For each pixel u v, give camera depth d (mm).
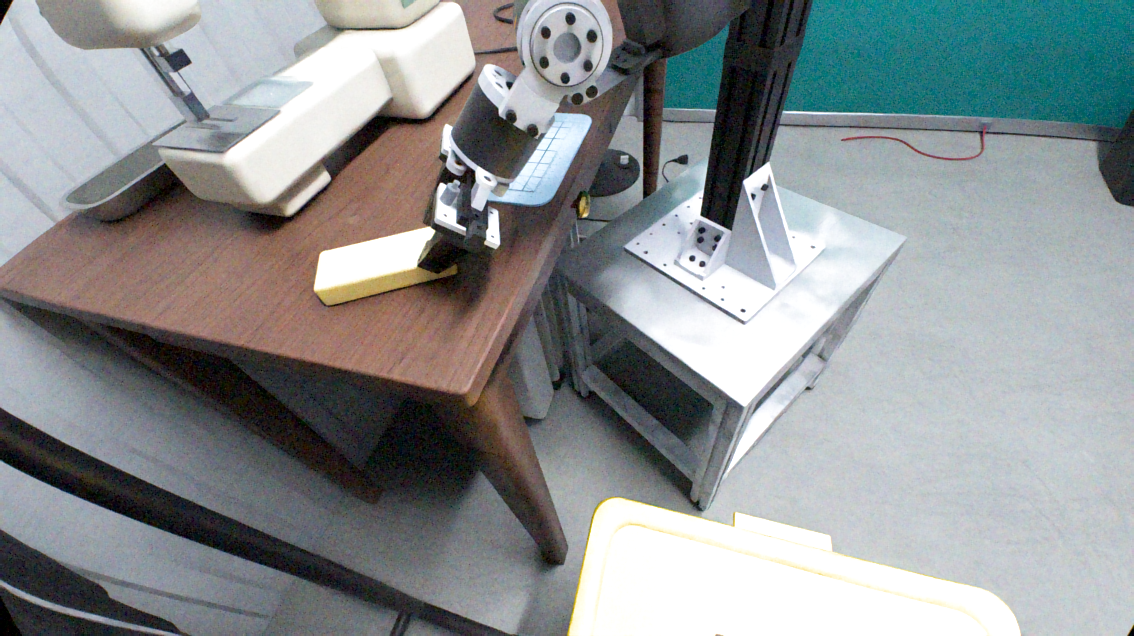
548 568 906
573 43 263
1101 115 1553
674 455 886
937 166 1607
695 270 727
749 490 963
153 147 545
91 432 571
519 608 868
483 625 773
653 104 1155
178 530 375
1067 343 1116
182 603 723
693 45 290
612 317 735
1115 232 1331
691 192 892
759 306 676
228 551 424
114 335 522
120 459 606
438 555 942
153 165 545
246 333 362
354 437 1027
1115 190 1414
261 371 781
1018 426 1000
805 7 495
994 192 1491
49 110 489
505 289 366
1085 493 900
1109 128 1567
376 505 1023
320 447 831
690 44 289
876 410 1052
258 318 372
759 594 423
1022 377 1071
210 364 615
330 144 470
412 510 1007
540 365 927
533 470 577
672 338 665
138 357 568
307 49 536
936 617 400
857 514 917
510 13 817
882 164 1646
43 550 534
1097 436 968
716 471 766
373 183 491
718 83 1833
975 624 394
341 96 474
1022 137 1667
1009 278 1260
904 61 1612
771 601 419
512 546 938
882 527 898
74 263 447
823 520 915
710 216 704
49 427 529
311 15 774
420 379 316
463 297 365
